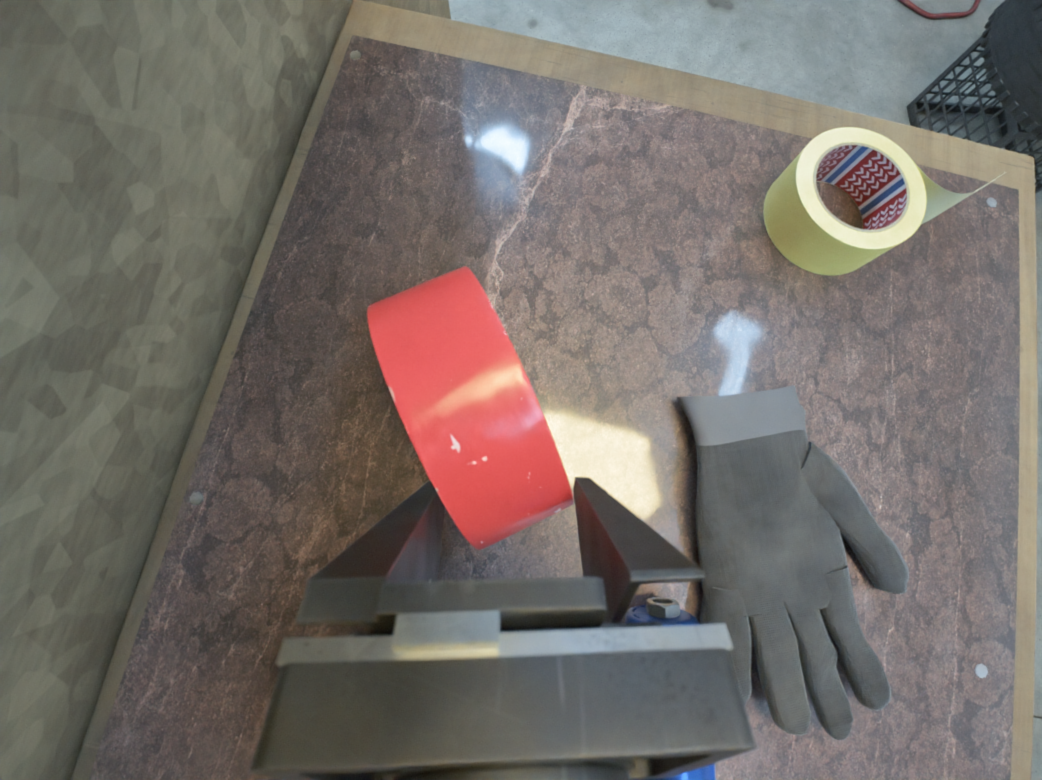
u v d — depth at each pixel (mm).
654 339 310
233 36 256
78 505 226
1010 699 276
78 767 248
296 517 278
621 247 321
